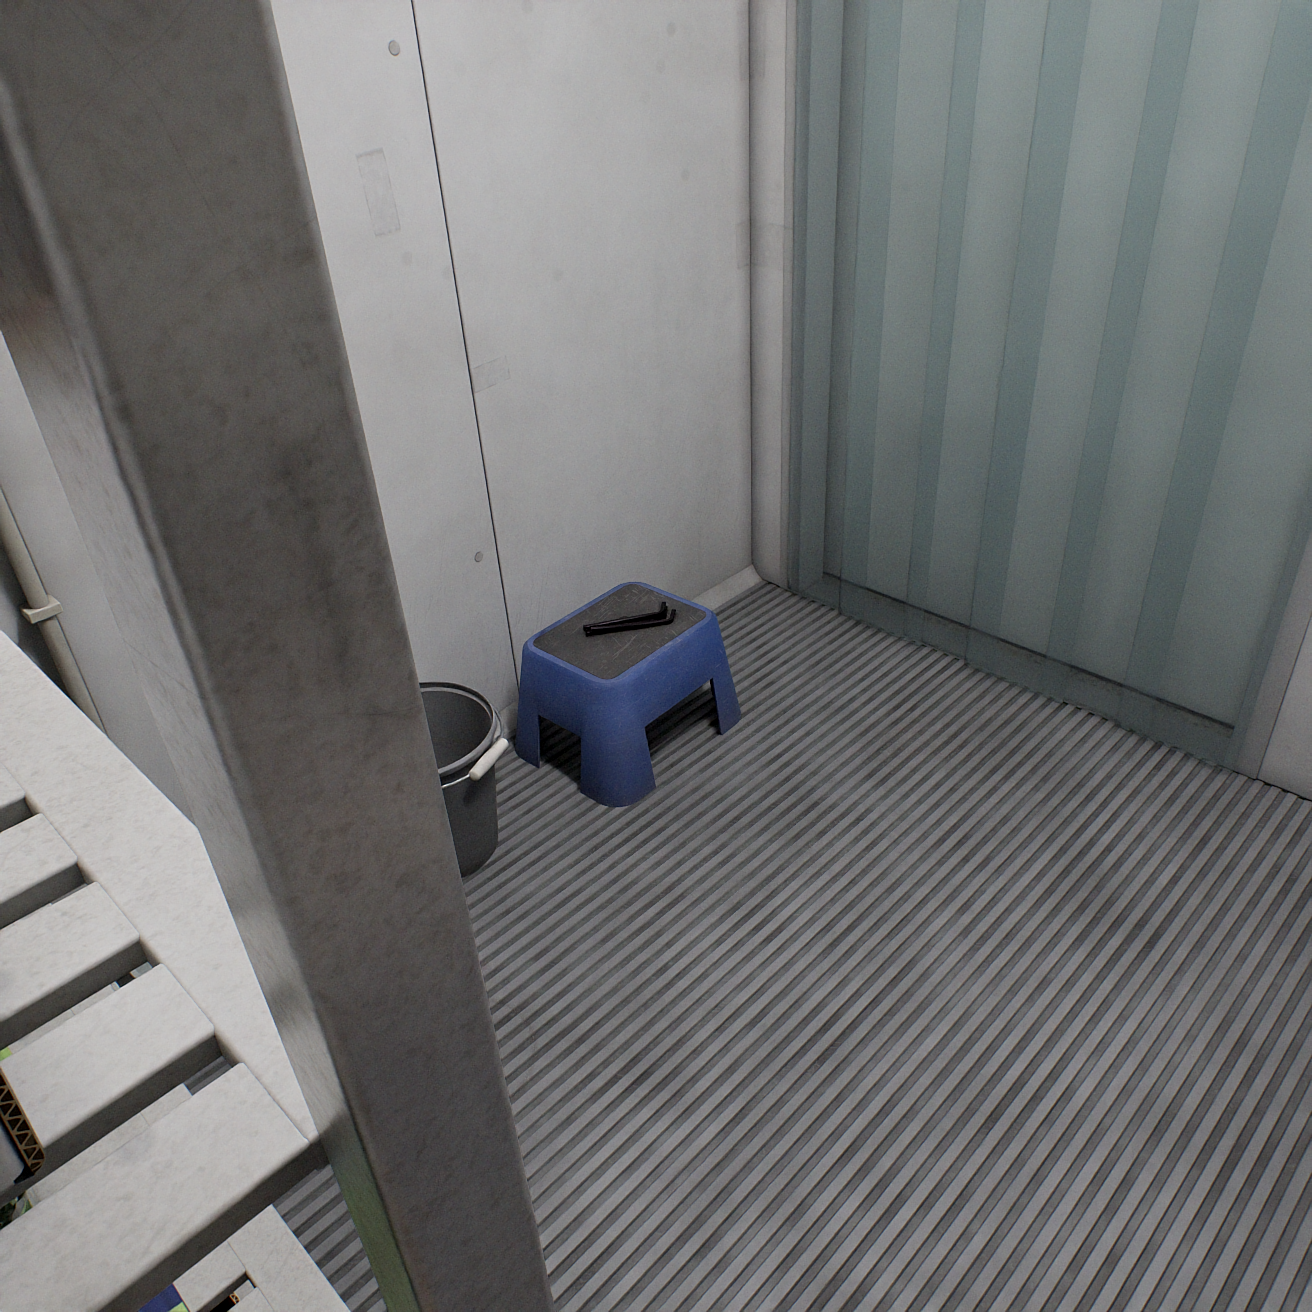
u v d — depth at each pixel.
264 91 0.110
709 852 1.665
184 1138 0.223
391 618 0.146
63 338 0.108
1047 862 1.609
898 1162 1.229
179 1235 0.206
